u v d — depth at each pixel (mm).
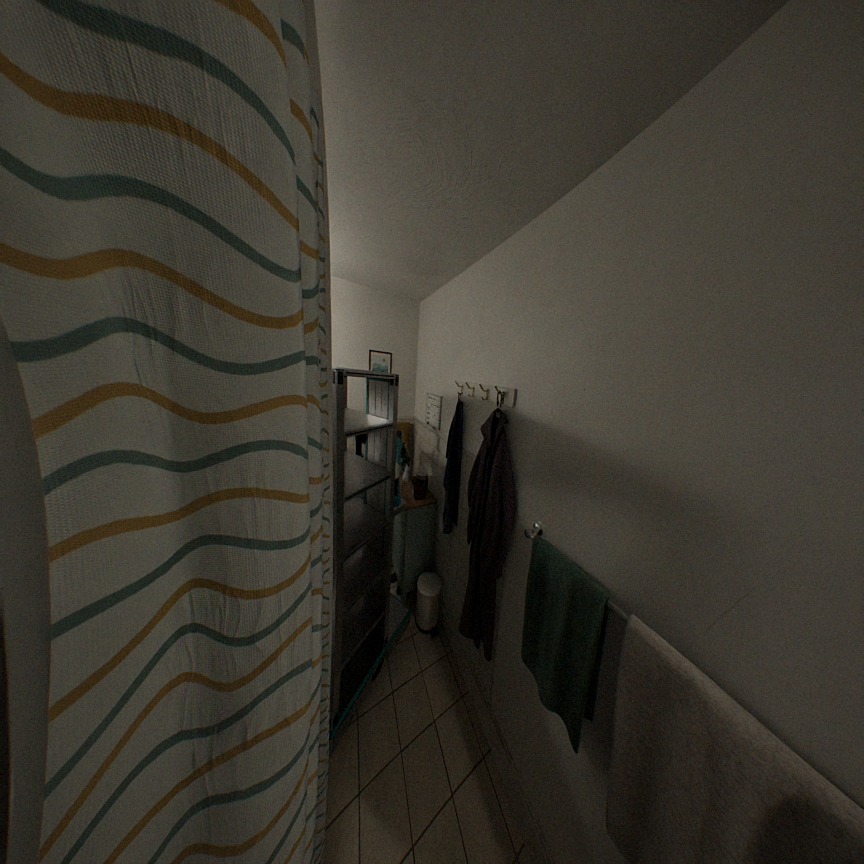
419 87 585
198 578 148
